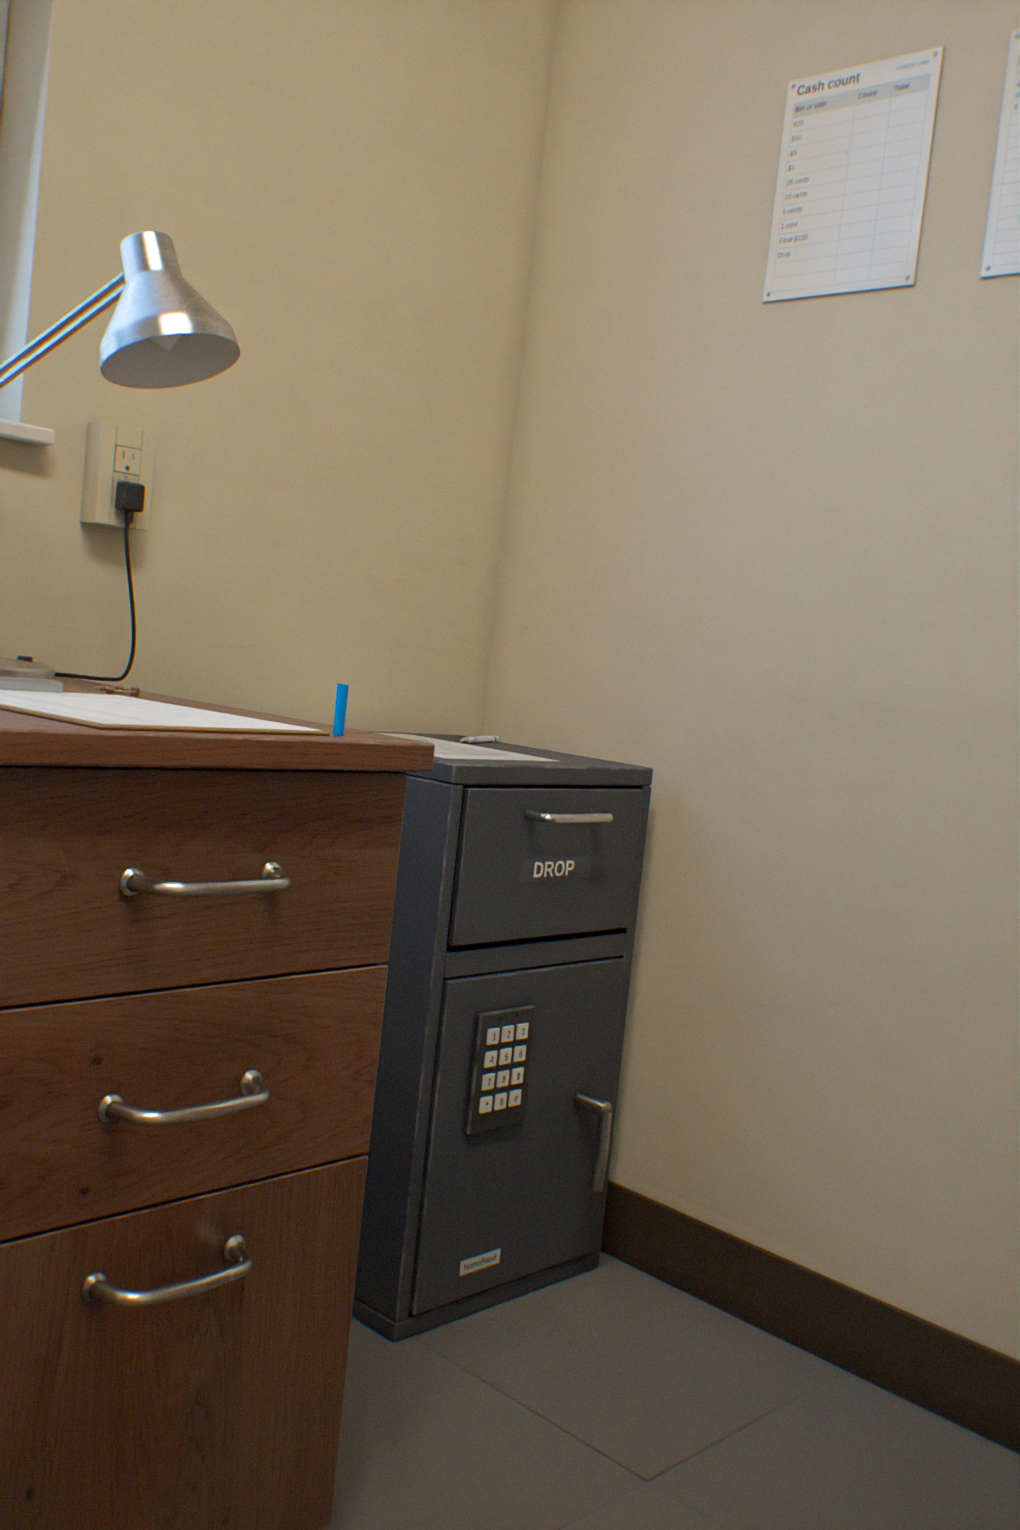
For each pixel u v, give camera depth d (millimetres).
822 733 1803
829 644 1800
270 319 1852
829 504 1806
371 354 1976
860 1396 1694
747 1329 1835
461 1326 1760
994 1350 1628
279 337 1865
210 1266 1158
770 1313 1828
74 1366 1077
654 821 1984
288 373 1882
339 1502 1379
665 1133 1959
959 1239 1663
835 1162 1777
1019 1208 1615
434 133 2009
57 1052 1034
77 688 1476
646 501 2009
